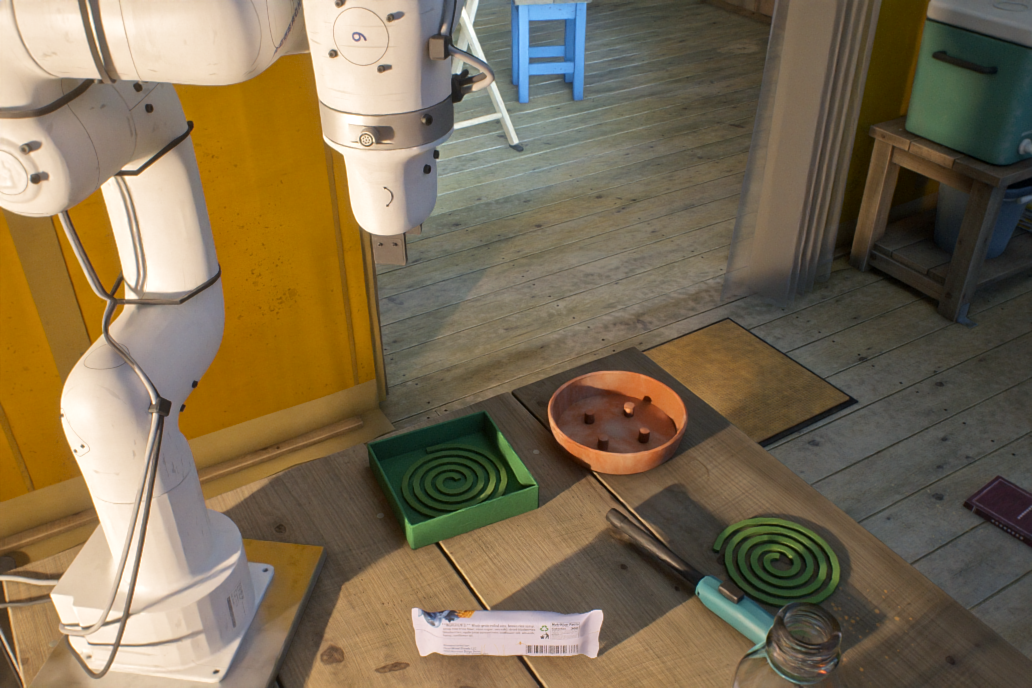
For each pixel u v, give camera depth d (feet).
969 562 6.284
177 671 2.606
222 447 7.056
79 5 1.635
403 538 3.103
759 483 3.312
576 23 13.078
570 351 8.370
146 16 1.639
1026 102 7.625
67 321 5.966
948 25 7.947
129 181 2.317
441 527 3.059
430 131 1.747
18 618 2.840
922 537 6.476
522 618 2.606
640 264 9.666
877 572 2.969
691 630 2.787
